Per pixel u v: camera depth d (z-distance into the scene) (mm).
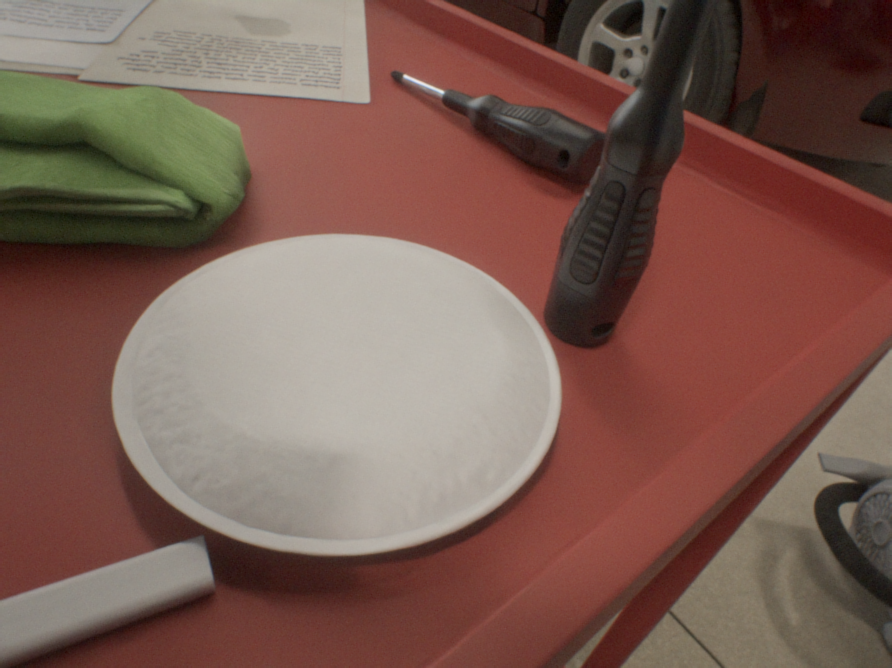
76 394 161
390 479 133
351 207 249
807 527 1129
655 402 187
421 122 323
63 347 173
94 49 336
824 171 2444
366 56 379
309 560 135
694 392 192
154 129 201
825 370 174
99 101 200
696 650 931
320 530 127
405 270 190
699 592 1004
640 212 169
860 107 1666
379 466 135
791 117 1753
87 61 323
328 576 133
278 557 135
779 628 975
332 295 176
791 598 1017
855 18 1536
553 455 166
